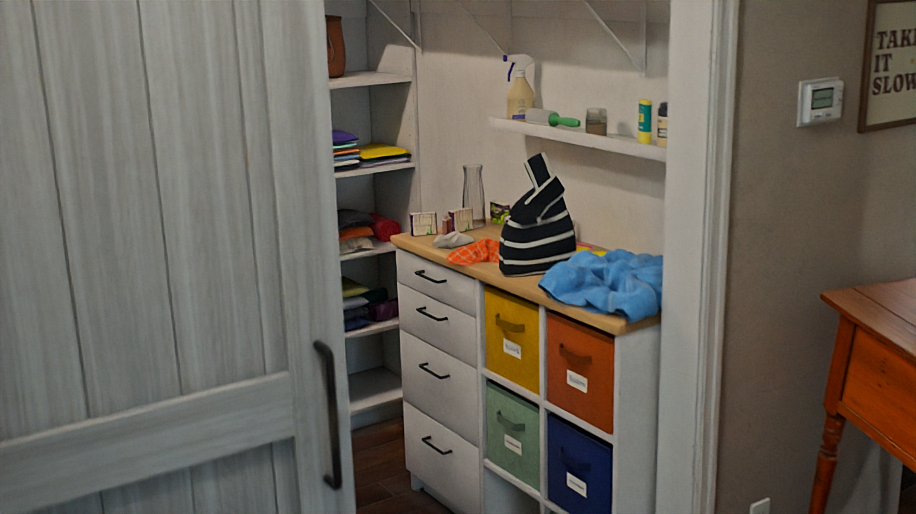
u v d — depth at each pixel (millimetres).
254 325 1740
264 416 1771
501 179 3555
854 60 2543
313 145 1708
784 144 2468
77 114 1505
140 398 1656
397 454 3924
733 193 2406
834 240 2661
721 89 2291
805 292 2642
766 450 2700
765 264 2528
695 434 2524
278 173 1684
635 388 2573
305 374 1797
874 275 2795
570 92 3163
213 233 1663
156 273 1625
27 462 1561
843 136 2586
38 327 1542
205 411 1707
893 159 2725
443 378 3219
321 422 1838
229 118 1635
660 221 2932
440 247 3213
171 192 1609
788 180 2505
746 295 2514
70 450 1594
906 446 2409
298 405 1803
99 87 1514
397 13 3899
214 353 1711
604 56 3005
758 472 2702
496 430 3074
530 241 2869
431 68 3805
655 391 2617
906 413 2395
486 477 3178
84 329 1581
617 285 2679
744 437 2635
